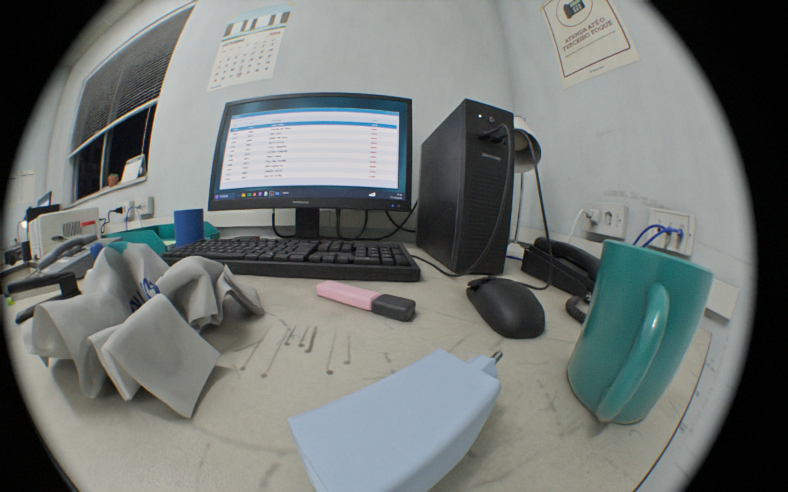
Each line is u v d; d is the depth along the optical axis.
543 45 0.366
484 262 0.338
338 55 0.546
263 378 0.105
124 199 0.568
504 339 0.157
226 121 0.412
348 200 0.479
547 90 0.440
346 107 0.450
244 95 0.552
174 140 0.552
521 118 0.406
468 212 0.316
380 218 0.695
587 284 0.227
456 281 0.307
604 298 0.077
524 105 0.573
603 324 0.074
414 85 0.600
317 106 0.441
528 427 0.074
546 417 0.077
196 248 0.311
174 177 0.594
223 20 0.407
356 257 0.303
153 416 0.055
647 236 0.217
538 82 0.465
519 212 0.572
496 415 0.086
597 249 0.365
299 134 0.446
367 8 0.481
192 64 0.459
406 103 0.465
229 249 0.316
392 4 0.479
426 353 0.142
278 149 0.444
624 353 0.057
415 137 0.653
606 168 0.319
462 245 0.328
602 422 0.060
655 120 0.139
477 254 0.334
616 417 0.053
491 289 0.191
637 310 0.054
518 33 0.445
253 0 0.393
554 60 0.356
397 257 0.315
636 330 0.053
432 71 0.586
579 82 0.307
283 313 0.185
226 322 0.156
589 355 0.080
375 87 0.595
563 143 0.446
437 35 0.536
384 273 0.286
